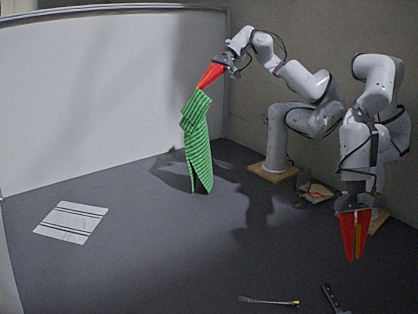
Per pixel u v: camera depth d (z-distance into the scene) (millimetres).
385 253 899
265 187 1331
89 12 1152
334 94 1049
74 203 1169
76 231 1009
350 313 683
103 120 1372
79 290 766
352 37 1129
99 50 1245
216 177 1409
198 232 1044
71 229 1016
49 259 865
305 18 1296
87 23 1166
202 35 1543
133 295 772
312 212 1152
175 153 1642
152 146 1589
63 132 1267
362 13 1054
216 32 1590
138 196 1245
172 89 1548
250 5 1549
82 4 3040
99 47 1240
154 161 1548
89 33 1188
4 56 992
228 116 1933
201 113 1134
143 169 1465
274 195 1270
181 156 1609
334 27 1186
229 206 1195
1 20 915
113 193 1258
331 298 733
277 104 1325
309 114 1161
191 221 1101
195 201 1224
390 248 920
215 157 1606
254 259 920
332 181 1394
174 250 955
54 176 1301
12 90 1061
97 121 1355
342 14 1133
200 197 1251
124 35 1291
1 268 595
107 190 1277
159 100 1523
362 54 814
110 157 1458
